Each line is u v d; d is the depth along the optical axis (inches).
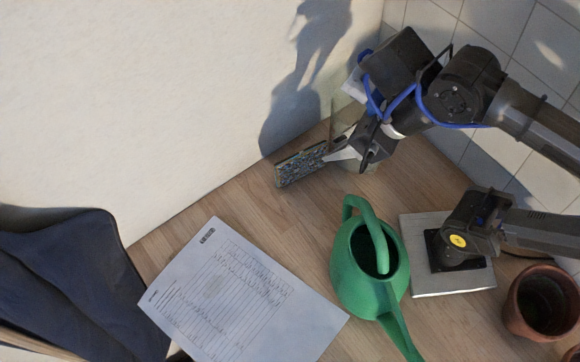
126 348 32.45
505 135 25.38
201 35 20.30
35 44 14.85
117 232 26.94
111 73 18.40
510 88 15.36
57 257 21.08
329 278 27.57
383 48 17.52
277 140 31.99
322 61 28.37
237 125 27.54
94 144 20.69
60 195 21.43
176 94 22.10
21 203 19.86
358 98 20.68
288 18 23.30
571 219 18.47
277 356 25.13
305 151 28.95
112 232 26.40
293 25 23.99
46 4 14.02
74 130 19.20
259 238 29.12
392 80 18.47
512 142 25.18
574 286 22.38
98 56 17.29
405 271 22.78
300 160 29.12
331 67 29.56
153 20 17.86
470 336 25.23
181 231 29.53
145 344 31.88
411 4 25.63
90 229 24.17
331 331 25.82
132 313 29.21
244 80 24.82
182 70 21.17
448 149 31.27
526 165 25.18
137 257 28.60
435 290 26.43
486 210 22.61
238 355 25.20
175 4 17.99
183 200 29.61
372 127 20.92
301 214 29.93
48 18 14.48
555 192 24.17
